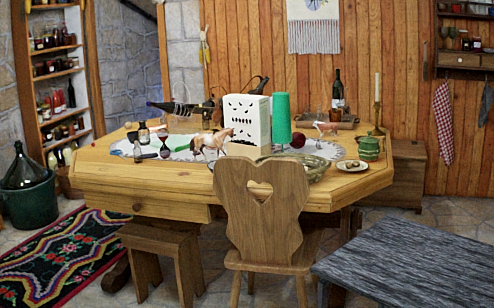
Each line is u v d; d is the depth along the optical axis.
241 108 1.760
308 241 1.710
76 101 3.814
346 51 2.981
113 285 2.044
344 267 1.010
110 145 2.143
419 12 2.712
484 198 2.901
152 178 1.646
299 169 1.353
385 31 2.840
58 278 2.169
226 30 3.238
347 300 1.954
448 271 0.930
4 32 2.894
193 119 2.616
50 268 2.268
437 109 2.776
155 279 2.123
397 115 2.992
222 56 3.310
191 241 1.938
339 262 1.034
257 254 1.555
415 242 1.088
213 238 2.666
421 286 0.890
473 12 2.566
